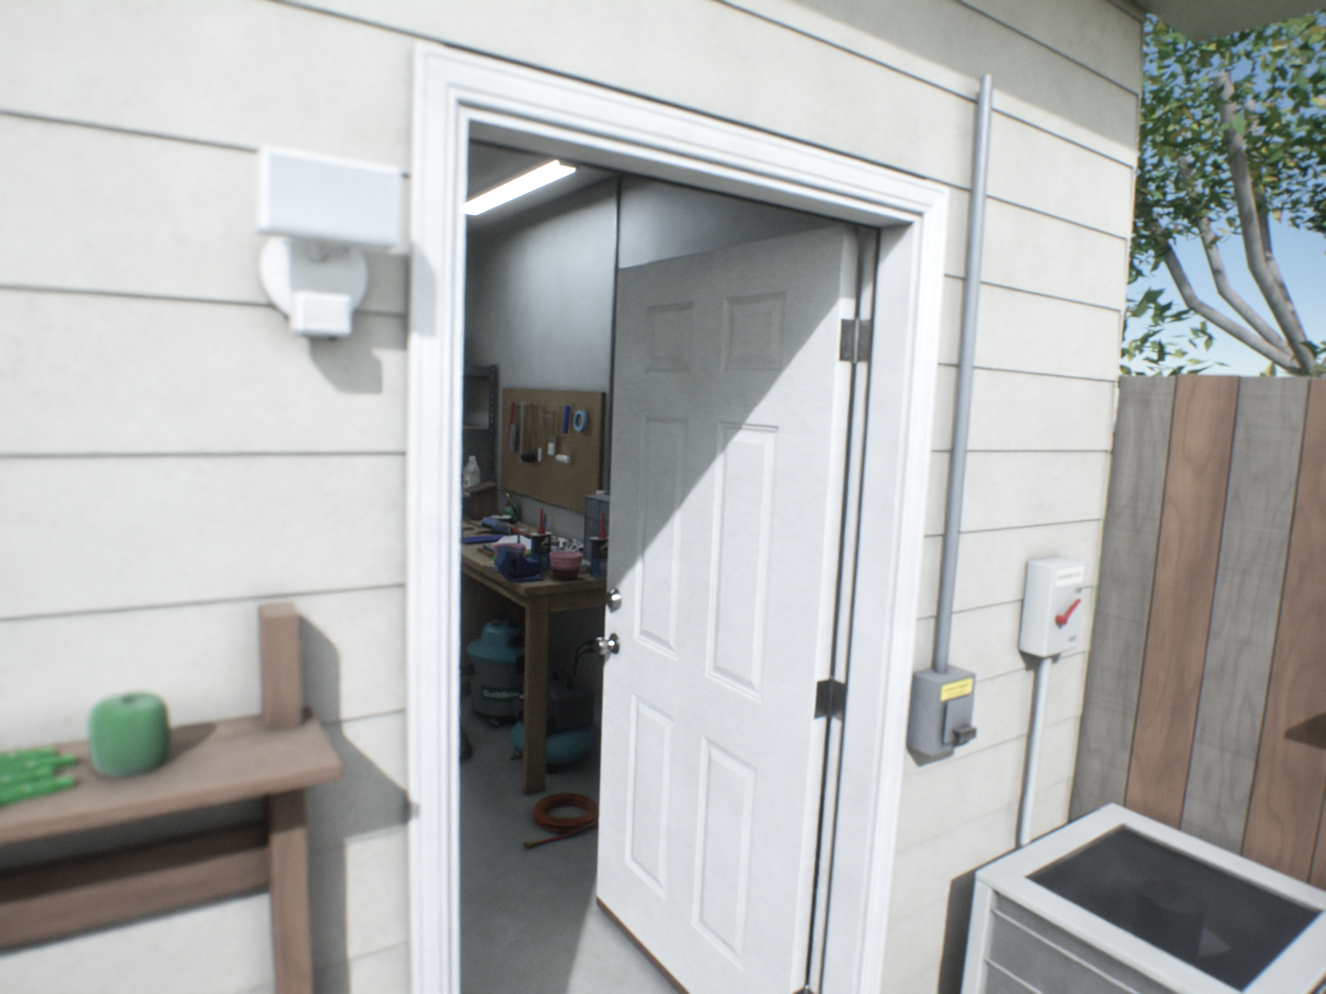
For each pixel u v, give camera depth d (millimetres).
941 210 1580
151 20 859
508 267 4880
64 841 908
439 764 1144
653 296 2263
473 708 4165
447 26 1035
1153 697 2011
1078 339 1941
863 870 1730
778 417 1854
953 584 1703
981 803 1953
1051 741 2109
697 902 2189
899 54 1491
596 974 2355
